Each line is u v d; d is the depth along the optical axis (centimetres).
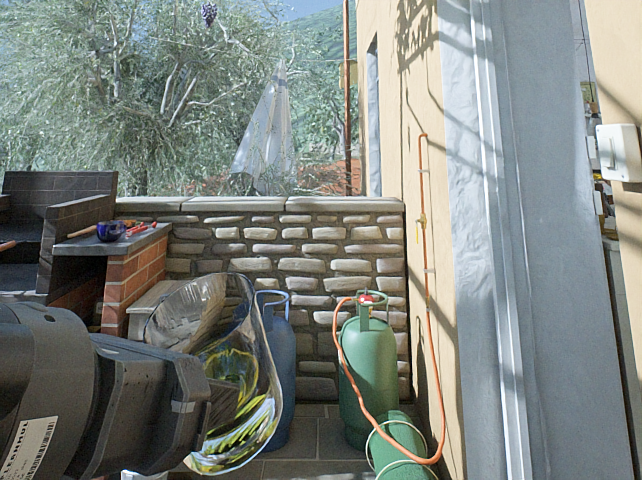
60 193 250.6
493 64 175.5
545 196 171.1
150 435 26.4
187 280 231.1
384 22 339.8
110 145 470.5
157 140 486.1
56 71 457.3
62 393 22.3
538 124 177.3
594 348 159.4
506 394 150.8
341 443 202.8
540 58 183.4
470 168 173.5
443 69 182.6
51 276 194.8
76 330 25.1
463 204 170.5
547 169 173.3
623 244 71.9
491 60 175.8
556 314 162.0
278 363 203.7
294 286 246.6
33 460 20.7
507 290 157.0
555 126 177.1
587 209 170.1
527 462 145.4
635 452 161.4
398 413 191.7
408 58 248.2
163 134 513.7
